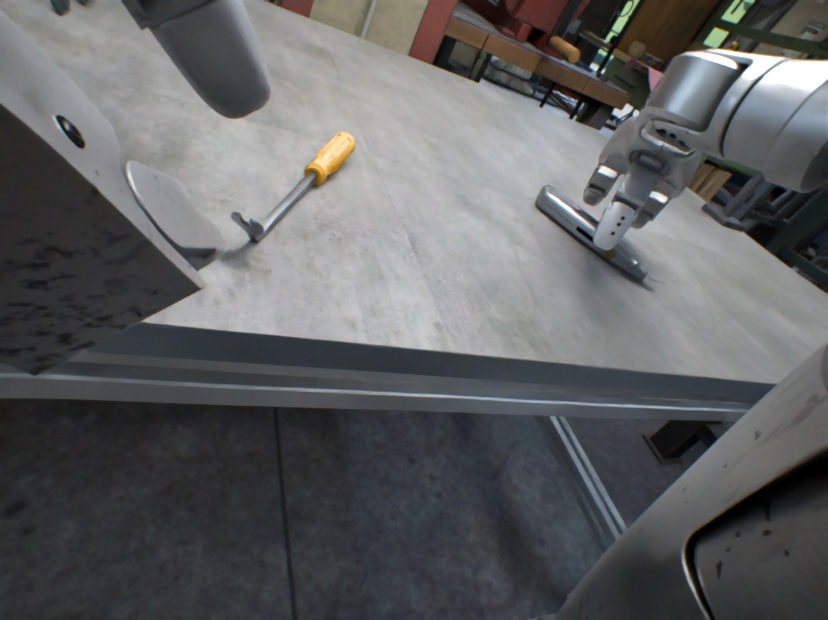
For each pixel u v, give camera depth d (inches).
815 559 2.55
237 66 5.15
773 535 2.74
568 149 33.20
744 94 12.00
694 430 60.91
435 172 20.32
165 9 4.62
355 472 45.11
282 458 43.27
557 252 19.09
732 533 2.96
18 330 2.47
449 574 41.39
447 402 14.01
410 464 48.19
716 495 3.16
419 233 15.76
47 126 2.00
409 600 38.49
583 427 63.15
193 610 32.48
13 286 2.29
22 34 2.34
